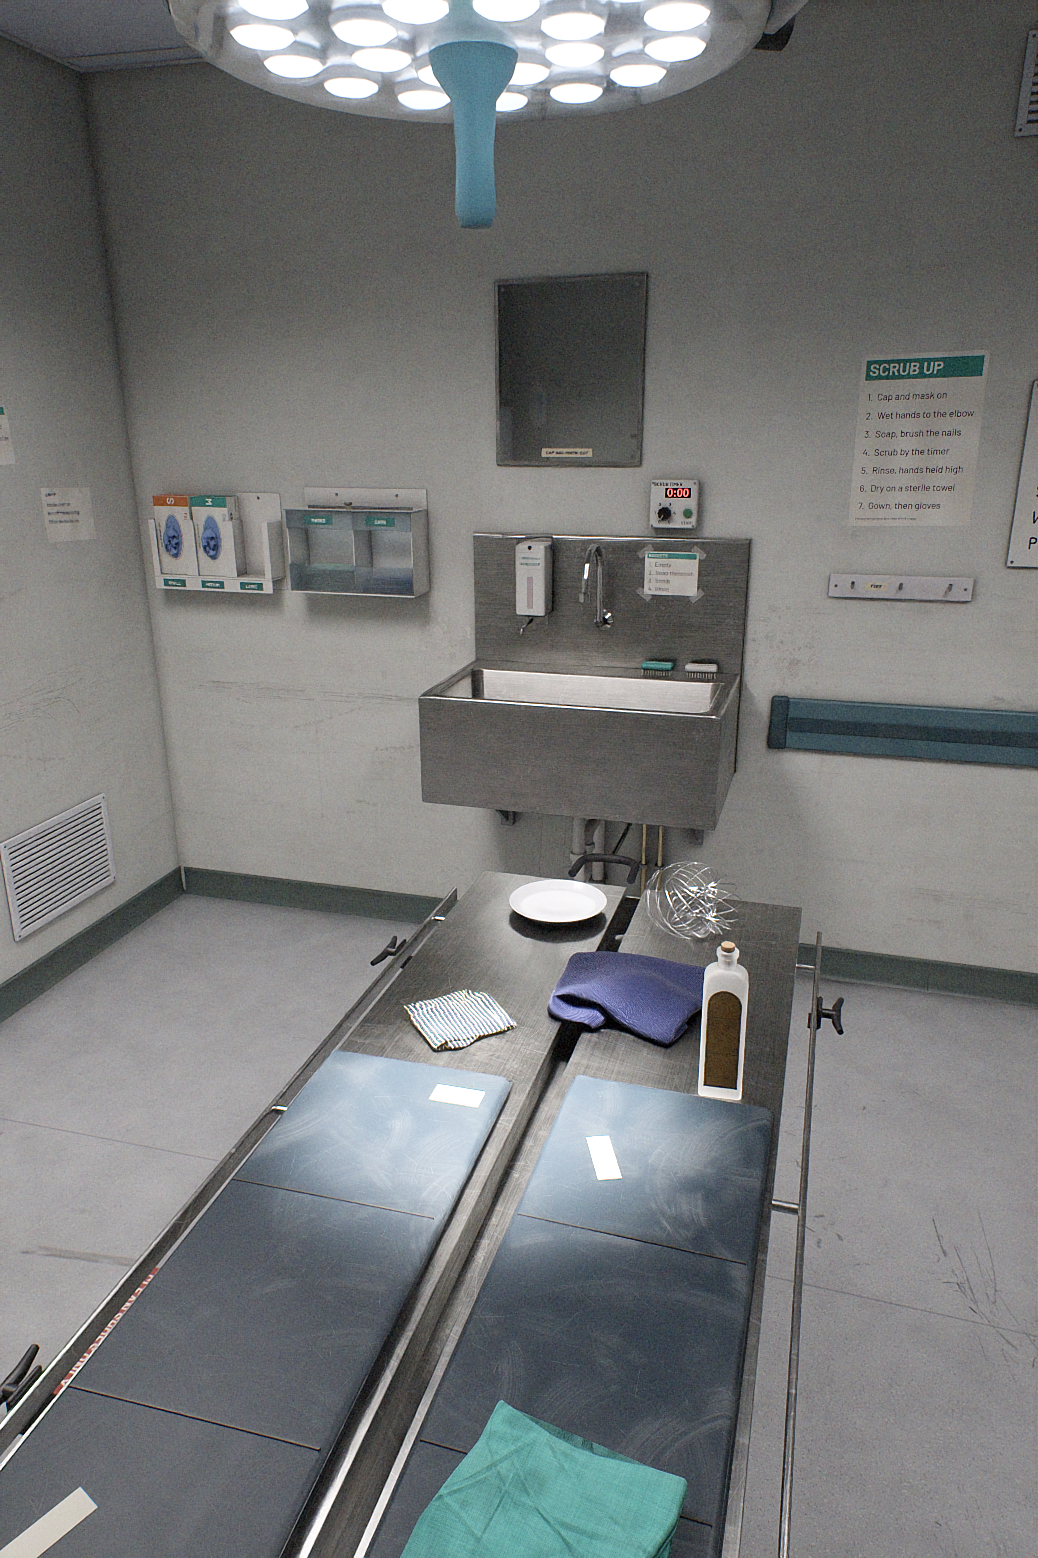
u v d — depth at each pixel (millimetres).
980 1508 1717
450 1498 786
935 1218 2312
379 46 936
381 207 2982
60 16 2702
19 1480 836
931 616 2896
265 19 877
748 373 2842
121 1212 2342
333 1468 863
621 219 2818
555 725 2761
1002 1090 2744
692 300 2828
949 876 3096
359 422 3185
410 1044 1430
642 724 2693
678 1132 1218
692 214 2768
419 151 2910
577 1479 794
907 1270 2174
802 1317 2061
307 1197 1121
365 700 3462
